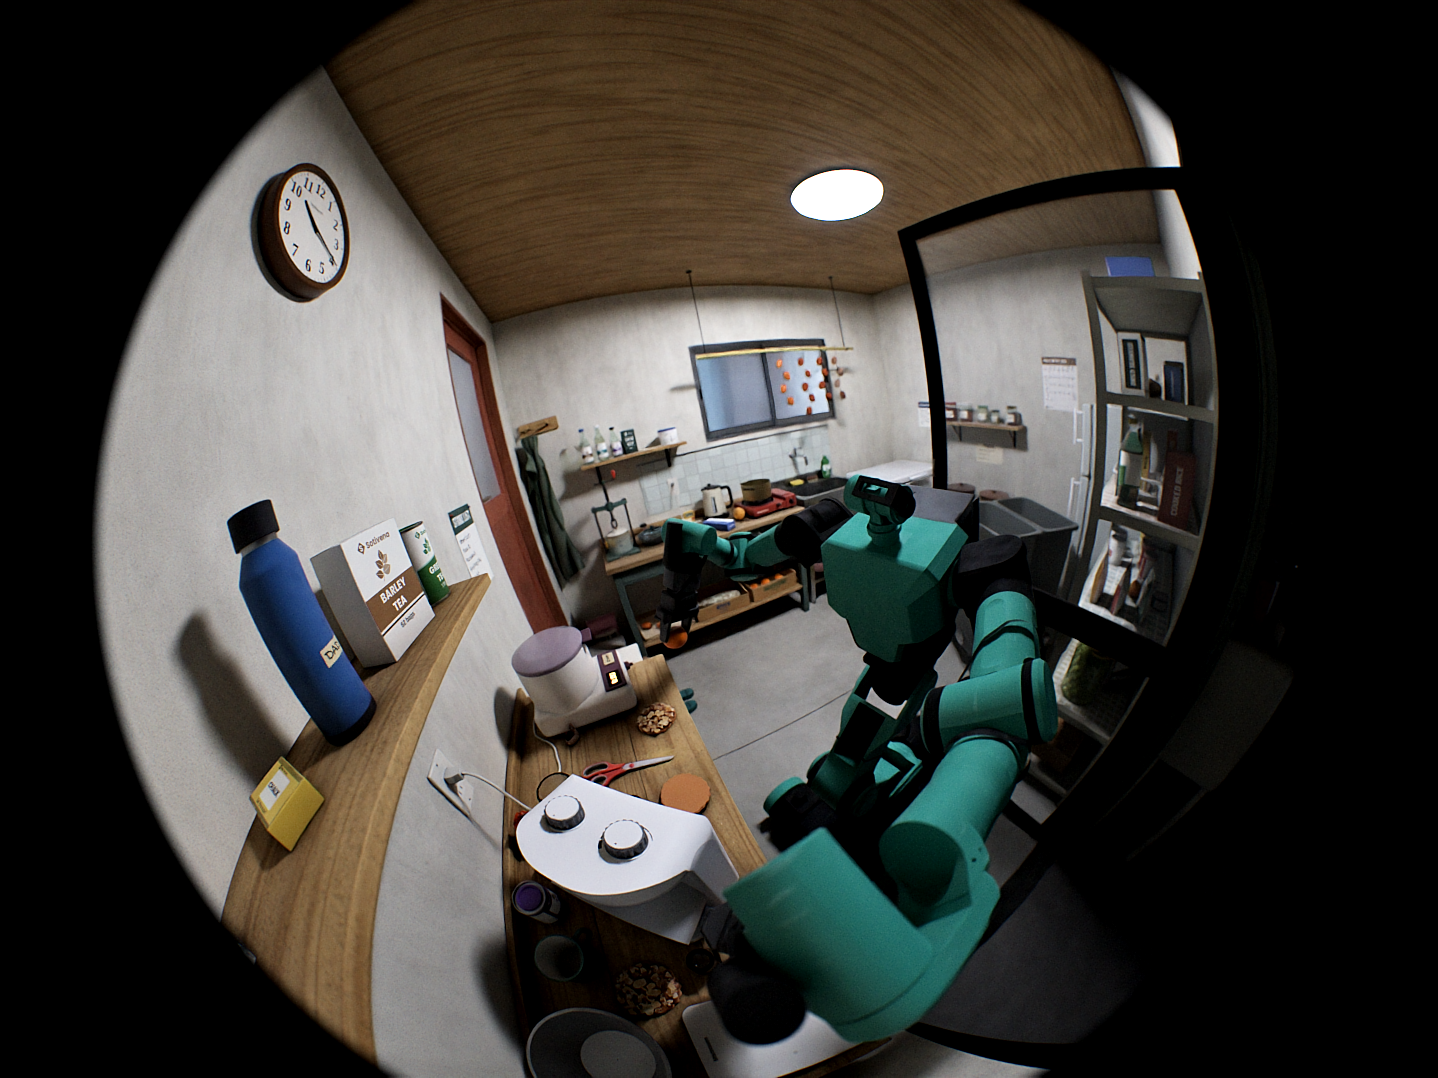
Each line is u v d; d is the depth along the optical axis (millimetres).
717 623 2638
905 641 539
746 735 1617
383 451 491
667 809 326
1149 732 327
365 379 417
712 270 1792
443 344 863
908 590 492
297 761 120
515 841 458
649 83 333
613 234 1131
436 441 775
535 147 465
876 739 693
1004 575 376
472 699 620
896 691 710
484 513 1107
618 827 279
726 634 2484
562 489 2135
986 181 607
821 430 2711
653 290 1952
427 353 730
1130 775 350
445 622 363
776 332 2343
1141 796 427
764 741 1559
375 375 454
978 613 376
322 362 276
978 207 434
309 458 267
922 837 135
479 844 373
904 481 2410
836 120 492
